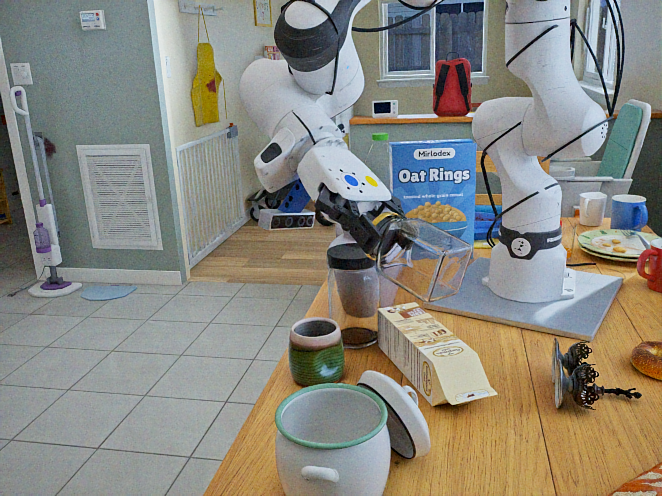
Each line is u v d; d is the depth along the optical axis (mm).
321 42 792
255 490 745
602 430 828
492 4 6135
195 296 3367
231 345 2782
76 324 3079
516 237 1195
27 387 2501
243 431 913
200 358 2675
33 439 2154
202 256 3973
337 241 1195
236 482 760
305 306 3169
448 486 737
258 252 4059
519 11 1066
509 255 1221
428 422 863
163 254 3513
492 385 949
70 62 3273
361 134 3078
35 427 2224
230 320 3043
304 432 783
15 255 4230
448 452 798
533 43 1071
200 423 2203
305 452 663
